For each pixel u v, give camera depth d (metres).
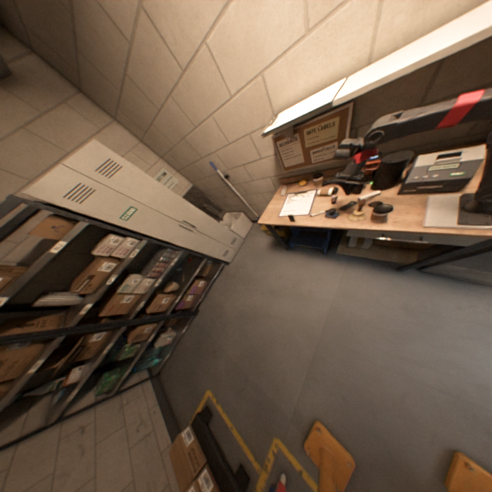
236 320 1.569
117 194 0.917
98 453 0.994
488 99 0.255
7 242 0.903
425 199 0.575
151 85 0.756
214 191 1.745
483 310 0.817
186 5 0.467
